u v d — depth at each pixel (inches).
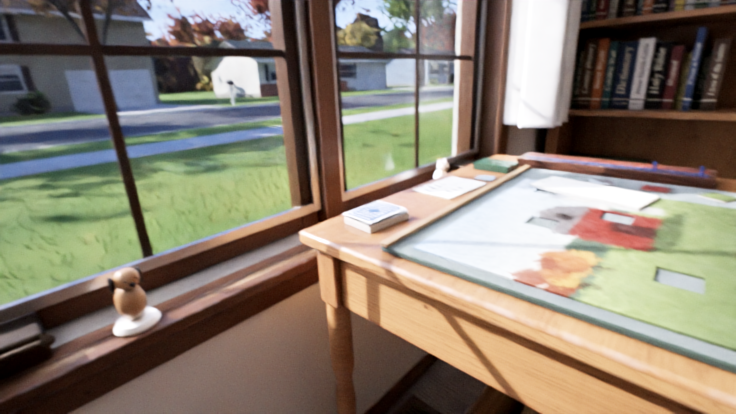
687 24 53.38
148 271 24.02
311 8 27.77
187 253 25.10
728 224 20.33
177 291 24.27
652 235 19.43
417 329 19.95
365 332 37.59
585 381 14.18
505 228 21.18
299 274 28.72
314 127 31.18
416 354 46.59
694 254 17.26
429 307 18.89
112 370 20.02
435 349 19.40
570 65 47.74
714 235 19.09
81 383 19.02
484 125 52.55
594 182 29.10
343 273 23.27
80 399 19.12
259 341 27.79
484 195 27.52
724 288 14.51
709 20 49.91
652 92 52.79
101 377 19.67
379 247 20.51
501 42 47.93
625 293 14.52
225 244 27.72
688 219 21.25
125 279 19.31
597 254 17.71
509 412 40.90
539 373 15.49
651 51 50.95
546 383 15.38
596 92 56.26
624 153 62.99
